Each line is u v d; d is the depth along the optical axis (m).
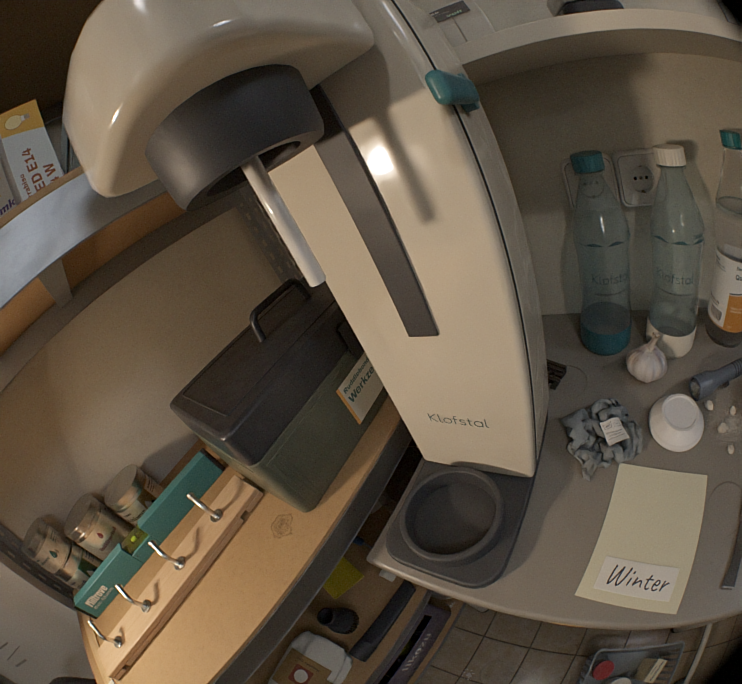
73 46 0.194
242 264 0.676
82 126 0.066
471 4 0.150
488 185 0.146
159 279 0.533
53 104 0.287
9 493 0.259
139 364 0.500
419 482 0.300
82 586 0.252
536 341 0.230
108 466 0.431
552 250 0.402
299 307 0.427
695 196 0.197
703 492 0.127
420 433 0.310
